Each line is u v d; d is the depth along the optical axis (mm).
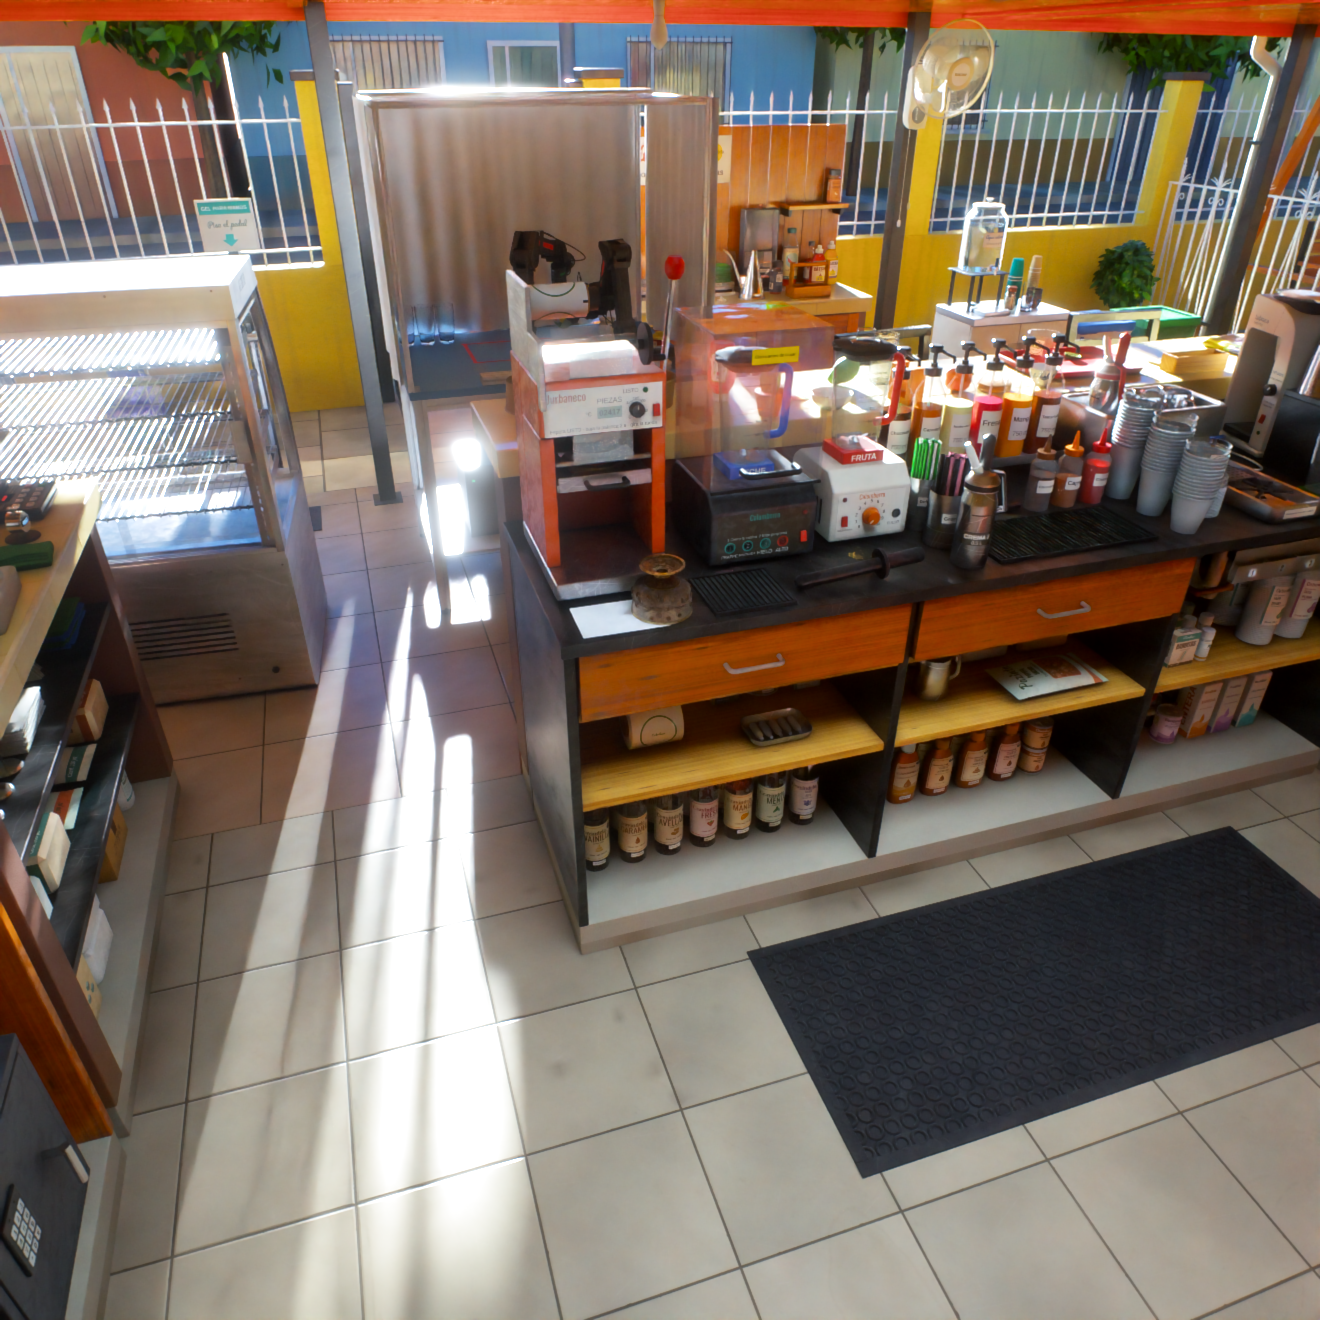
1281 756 2869
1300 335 2558
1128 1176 1881
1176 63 16341
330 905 2496
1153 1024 2178
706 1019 2198
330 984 2281
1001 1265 1741
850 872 2510
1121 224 7261
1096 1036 2151
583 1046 2138
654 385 1887
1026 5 3924
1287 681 2970
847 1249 1767
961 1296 1697
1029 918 2454
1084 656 2647
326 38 3775
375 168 3697
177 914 2468
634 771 2217
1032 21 4657
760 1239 1782
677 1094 2037
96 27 11720
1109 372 2486
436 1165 1903
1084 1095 2026
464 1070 2086
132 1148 1929
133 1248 1763
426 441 3451
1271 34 5064
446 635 3680
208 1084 2054
